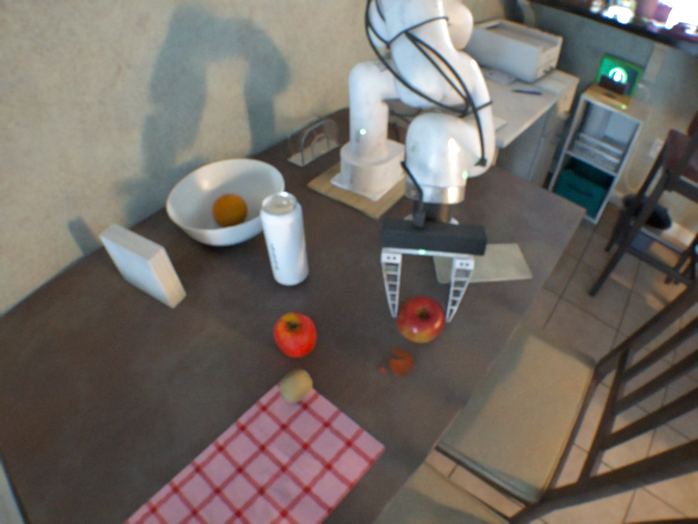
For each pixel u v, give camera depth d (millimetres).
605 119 1787
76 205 700
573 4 1421
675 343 607
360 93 720
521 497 729
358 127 781
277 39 881
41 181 614
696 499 1037
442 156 442
